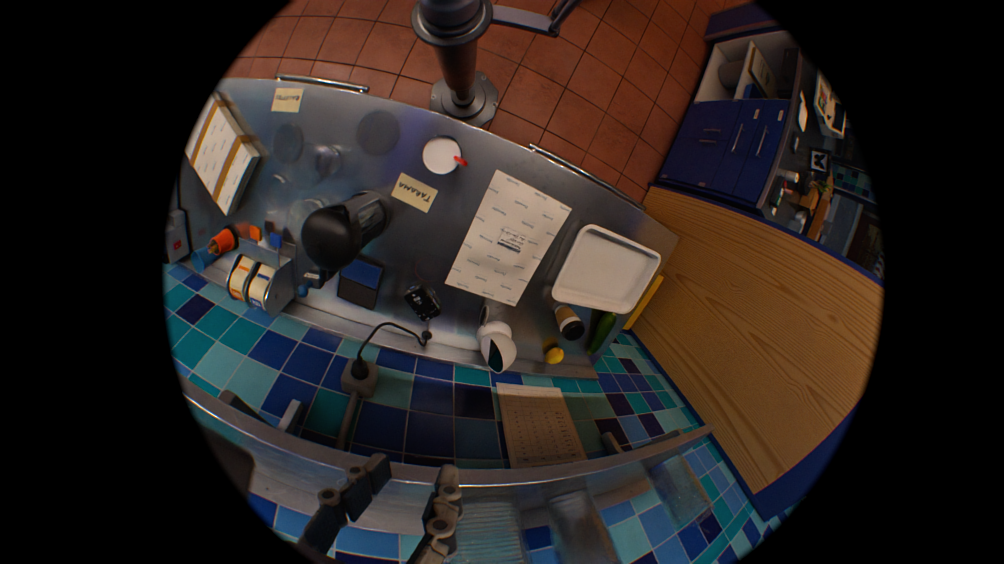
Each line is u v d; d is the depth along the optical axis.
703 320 0.921
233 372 0.248
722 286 0.871
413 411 0.451
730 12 0.654
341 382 0.389
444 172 0.371
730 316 0.798
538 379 0.721
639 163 1.416
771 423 0.473
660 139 1.351
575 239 0.572
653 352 1.134
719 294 0.876
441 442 0.415
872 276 0.243
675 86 1.165
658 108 1.238
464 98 0.903
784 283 0.595
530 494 0.232
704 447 0.629
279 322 0.426
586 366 0.852
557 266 0.613
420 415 0.451
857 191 0.953
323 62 0.717
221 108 0.184
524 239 0.535
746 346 0.690
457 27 0.287
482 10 0.276
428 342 0.640
